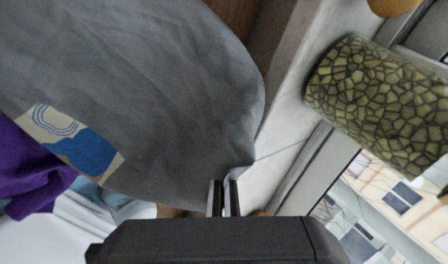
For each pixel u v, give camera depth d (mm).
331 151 478
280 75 301
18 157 308
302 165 516
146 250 113
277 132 379
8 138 293
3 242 358
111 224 459
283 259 111
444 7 360
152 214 416
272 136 377
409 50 373
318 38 285
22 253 381
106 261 110
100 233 449
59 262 424
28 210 335
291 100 341
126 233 122
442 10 361
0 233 349
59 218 378
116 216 402
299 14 269
